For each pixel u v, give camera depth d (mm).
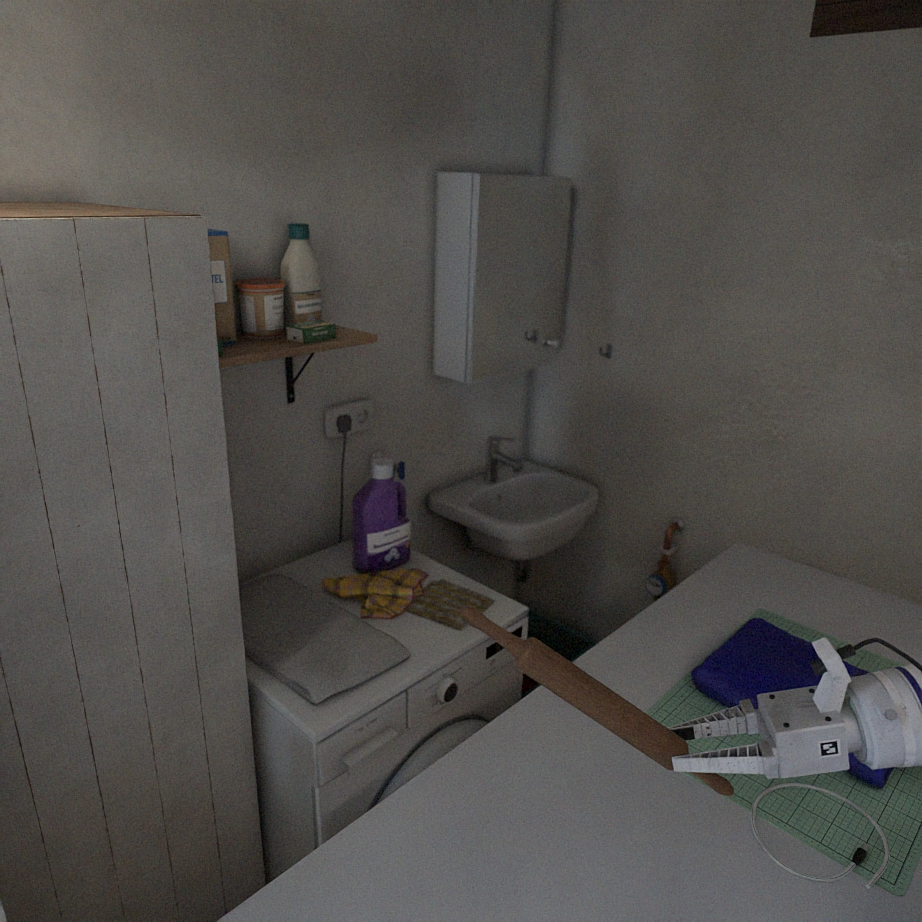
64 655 1095
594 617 2613
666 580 2282
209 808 1386
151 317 1053
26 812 1118
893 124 1650
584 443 2459
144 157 1432
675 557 2322
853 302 1795
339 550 1916
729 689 1337
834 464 1919
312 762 1313
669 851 1065
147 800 1277
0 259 897
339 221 1802
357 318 1925
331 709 1343
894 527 1855
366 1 1691
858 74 1672
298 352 1555
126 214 1026
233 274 1636
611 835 1089
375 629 1544
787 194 1838
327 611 1602
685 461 2216
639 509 2371
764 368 1984
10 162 1274
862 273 1766
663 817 1123
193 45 1442
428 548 2396
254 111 1569
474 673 1593
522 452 2635
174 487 1152
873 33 1634
